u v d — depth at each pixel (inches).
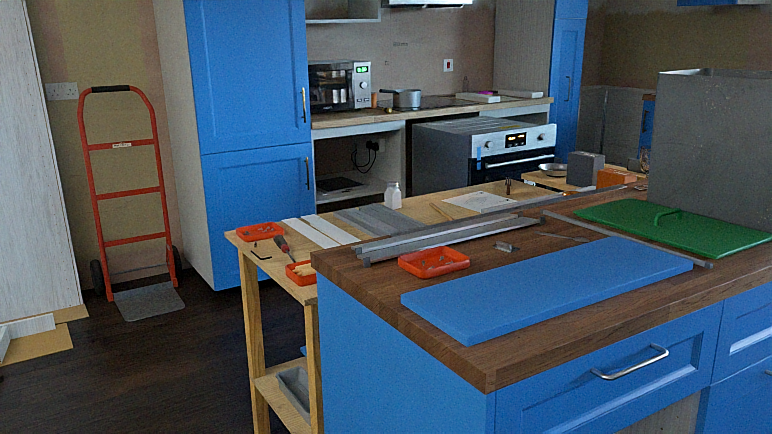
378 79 163.45
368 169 154.39
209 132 118.96
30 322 117.43
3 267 121.78
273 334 116.65
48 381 102.76
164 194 132.57
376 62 161.85
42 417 93.41
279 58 122.91
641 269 49.17
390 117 138.96
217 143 120.31
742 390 54.75
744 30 166.18
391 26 161.51
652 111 165.84
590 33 200.29
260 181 127.37
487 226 61.10
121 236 139.07
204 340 114.91
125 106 132.70
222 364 106.71
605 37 203.12
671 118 64.99
